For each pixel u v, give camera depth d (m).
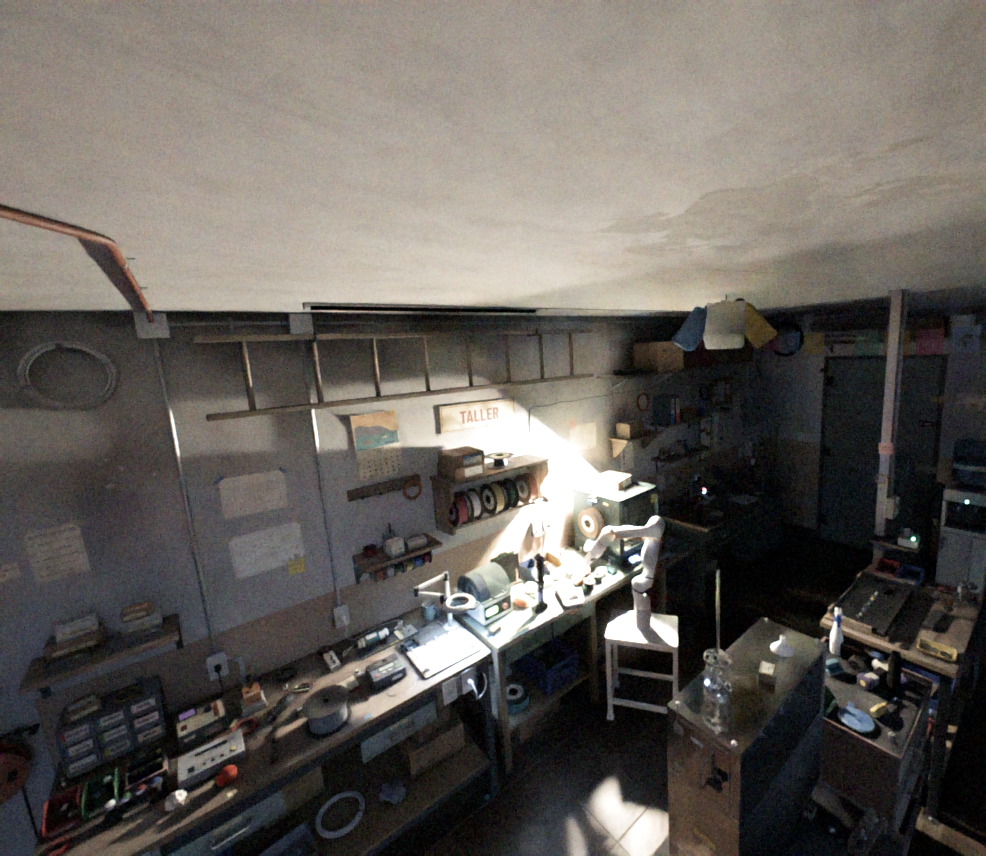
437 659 2.183
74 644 1.668
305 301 1.725
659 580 3.323
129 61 0.339
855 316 4.545
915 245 1.261
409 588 2.634
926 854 1.988
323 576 2.314
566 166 0.580
